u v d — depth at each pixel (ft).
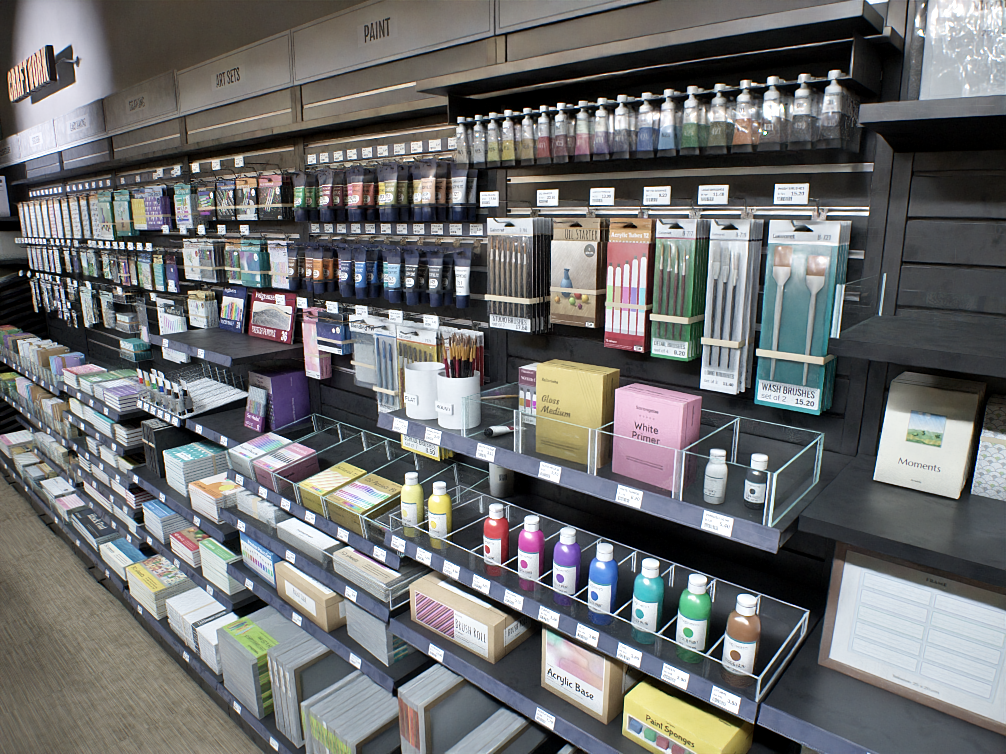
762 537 3.077
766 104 3.368
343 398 7.594
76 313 12.842
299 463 6.789
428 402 4.763
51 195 13.693
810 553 4.305
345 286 6.535
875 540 2.947
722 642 3.788
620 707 4.308
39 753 7.107
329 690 6.350
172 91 8.985
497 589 4.399
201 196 8.610
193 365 10.226
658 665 3.625
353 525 5.777
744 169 4.178
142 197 9.778
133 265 10.352
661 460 3.544
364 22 6.157
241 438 7.556
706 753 3.687
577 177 5.021
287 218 7.459
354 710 6.091
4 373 14.989
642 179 4.616
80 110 11.536
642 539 5.030
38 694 8.041
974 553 2.757
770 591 4.300
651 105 3.933
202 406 8.622
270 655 6.612
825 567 4.237
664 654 3.693
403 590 5.620
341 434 7.763
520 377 4.661
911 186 3.539
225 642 7.200
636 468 3.673
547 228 5.128
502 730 4.998
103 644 9.079
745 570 4.565
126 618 9.703
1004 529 2.962
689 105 3.639
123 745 7.282
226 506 7.637
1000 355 2.656
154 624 8.714
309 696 6.693
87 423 10.391
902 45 3.398
